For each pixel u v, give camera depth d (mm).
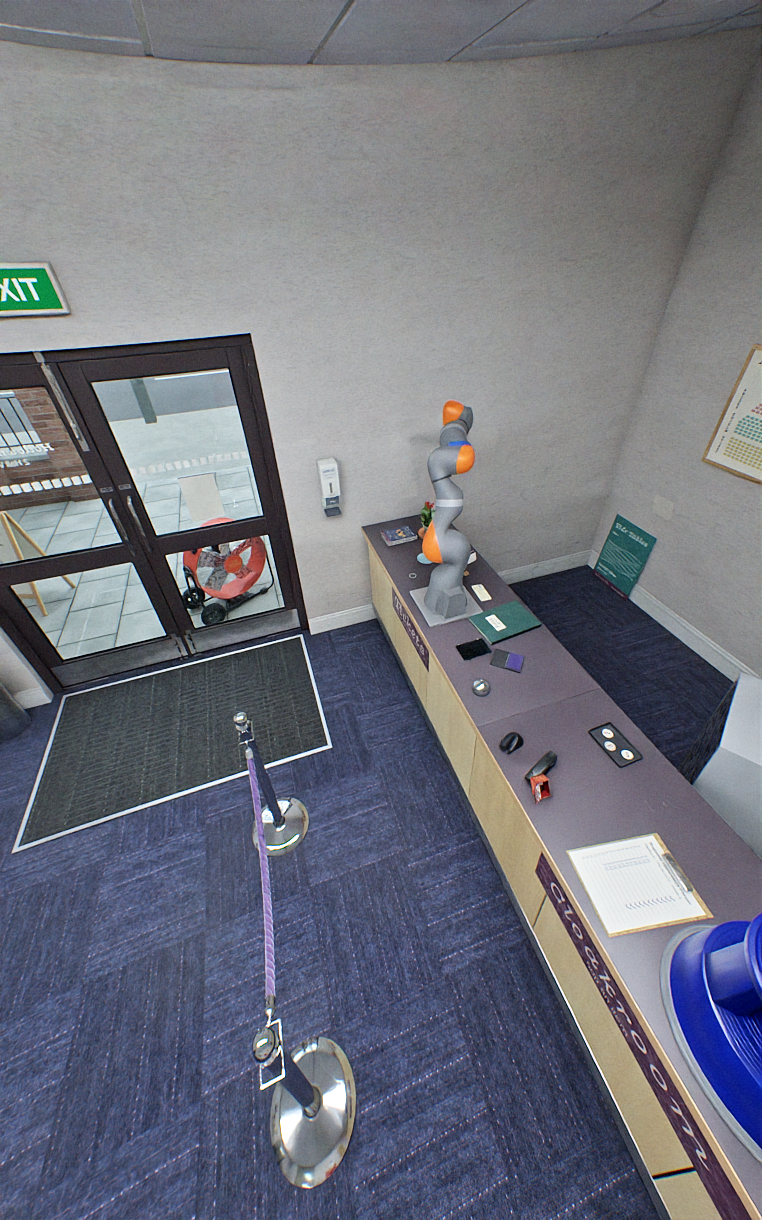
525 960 2065
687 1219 1421
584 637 3541
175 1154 1754
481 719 1958
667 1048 1218
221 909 2273
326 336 2523
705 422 2951
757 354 2608
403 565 2868
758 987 1026
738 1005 1102
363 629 3745
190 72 1895
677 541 3322
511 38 1907
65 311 2106
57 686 3374
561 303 2816
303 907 2255
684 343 2979
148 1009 2029
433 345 2723
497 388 3002
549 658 2204
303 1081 1528
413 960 2081
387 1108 1783
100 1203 1708
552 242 2611
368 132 2129
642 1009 1267
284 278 2322
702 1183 1300
